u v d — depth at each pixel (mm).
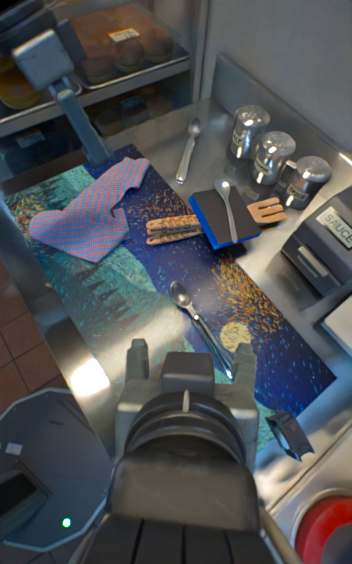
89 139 308
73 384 411
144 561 64
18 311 1351
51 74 248
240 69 603
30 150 702
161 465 104
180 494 97
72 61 268
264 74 576
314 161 506
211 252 517
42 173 571
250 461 149
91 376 417
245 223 482
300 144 573
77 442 921
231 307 475
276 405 416
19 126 572
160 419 127
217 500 96
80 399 403
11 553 977
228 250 525
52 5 451
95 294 467
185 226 490
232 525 91
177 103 864
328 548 338
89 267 487
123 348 434
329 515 331
